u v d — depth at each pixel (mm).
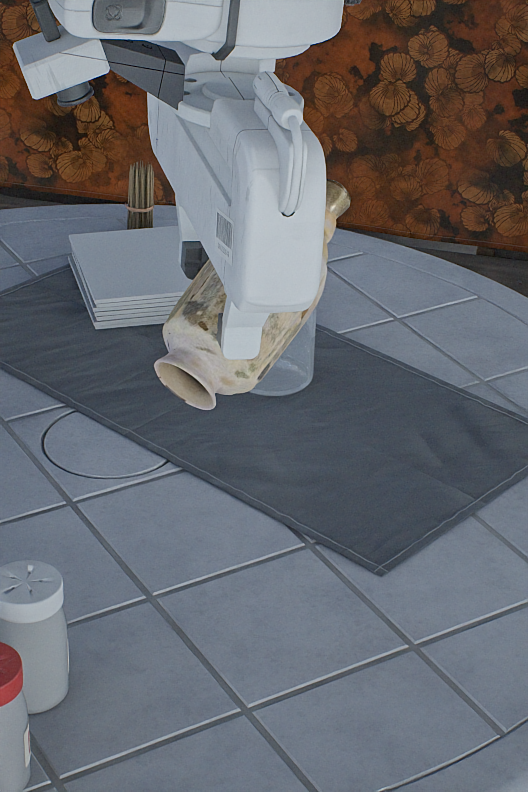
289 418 1100
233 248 675
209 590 933
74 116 2556
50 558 954
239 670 873
